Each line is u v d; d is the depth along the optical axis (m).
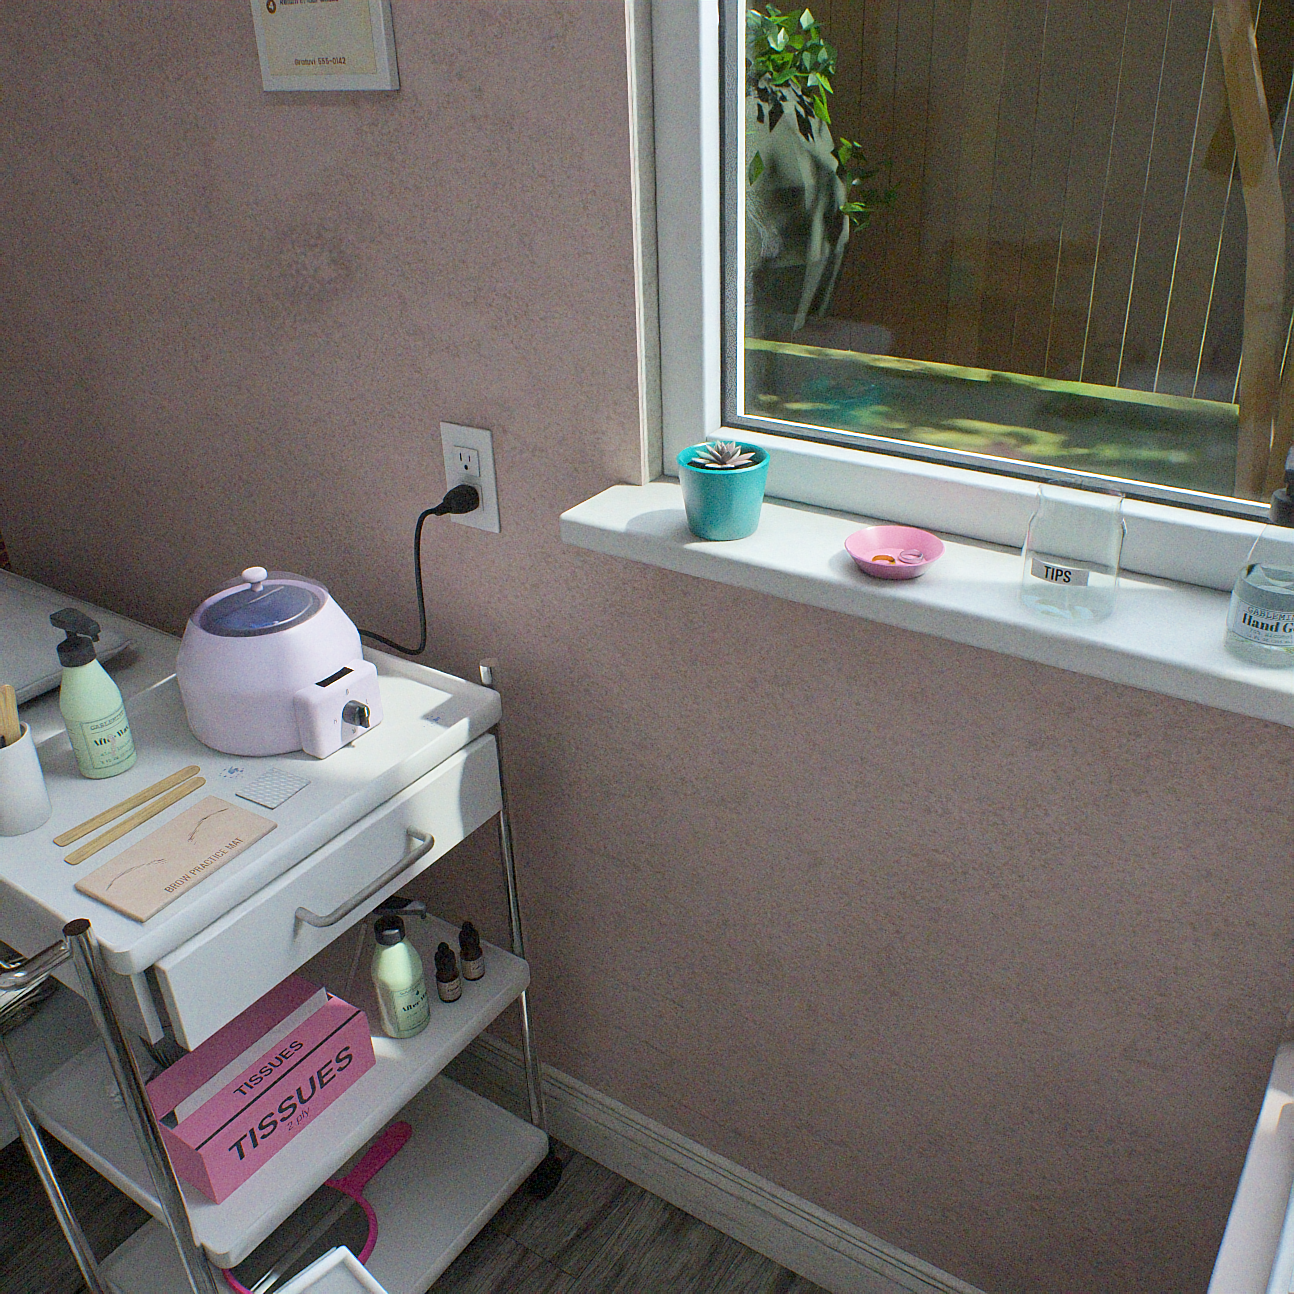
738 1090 1.453
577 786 1.387
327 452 1.394
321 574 1.499
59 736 1.189
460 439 1.255
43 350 1.657
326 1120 1.237
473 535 1.311
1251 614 0.798
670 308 1.087
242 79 1.225
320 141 1.200
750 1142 1.483
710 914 1.348
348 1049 1.259
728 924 1.338
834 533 1.033
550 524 1.238
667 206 1.045
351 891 1.100
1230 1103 1.057
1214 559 0.903
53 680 1.467
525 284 1.128
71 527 1.816
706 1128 1.523
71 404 1.672
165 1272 1.409
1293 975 0.971
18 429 1.787
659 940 1.419
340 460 1.387
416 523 1.357
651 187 1.043
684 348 1.096
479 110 1.075
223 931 0.979
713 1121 1.508
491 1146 1.561
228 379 1.444
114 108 1.359
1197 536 0.904
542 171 1.064
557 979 1.573
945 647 1.032
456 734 1.183
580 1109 1.650
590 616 1.261
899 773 1.116
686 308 1.077
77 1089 1.281
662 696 1.249
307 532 1.480
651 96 1.011
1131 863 1.015
